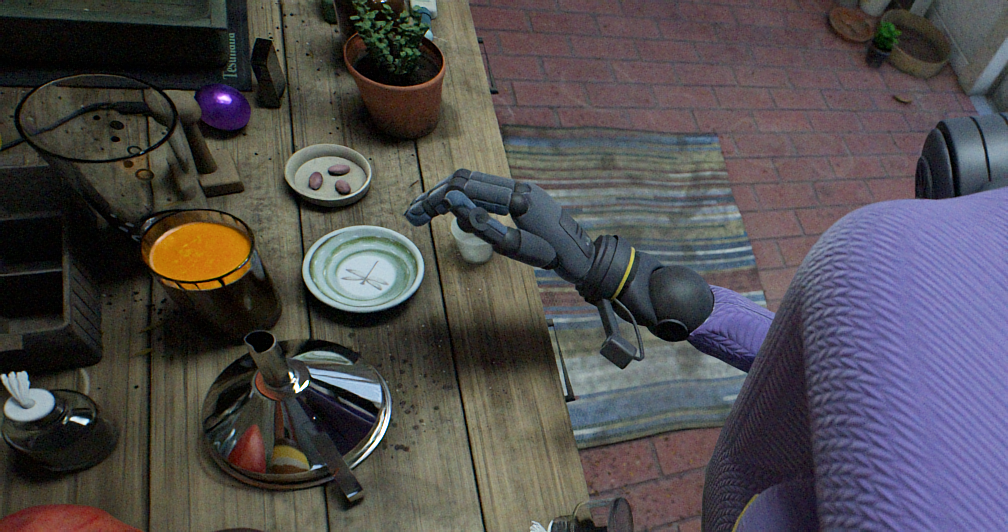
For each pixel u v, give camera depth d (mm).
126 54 651
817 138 2338
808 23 2658
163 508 505
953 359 307
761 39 2502
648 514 1511
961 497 275
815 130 2356
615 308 606
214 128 665
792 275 1996
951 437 288
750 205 2076
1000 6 2598
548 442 626
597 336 1676
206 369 560
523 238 532
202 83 680
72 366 527
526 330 673
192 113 568
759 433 489
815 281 367
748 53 2436
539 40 2113
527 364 656
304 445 522
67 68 640
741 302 647
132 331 555
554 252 554
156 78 665
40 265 553
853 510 294
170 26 633
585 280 581
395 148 723
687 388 1688
